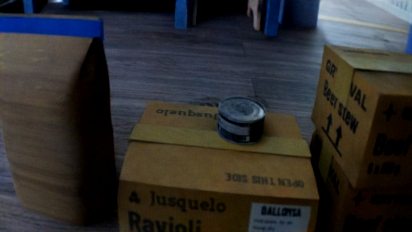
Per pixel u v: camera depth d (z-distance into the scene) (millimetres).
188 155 508
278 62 1323
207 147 528
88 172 500
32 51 453
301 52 1470
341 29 1983
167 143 532
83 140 474
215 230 470
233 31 1676
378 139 422
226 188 452
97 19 449
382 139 423
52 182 498
